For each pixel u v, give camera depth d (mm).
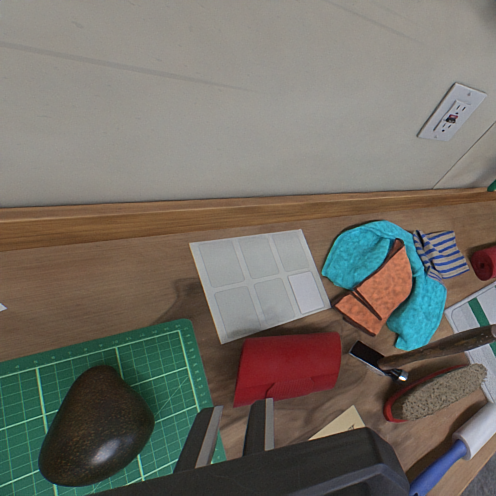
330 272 496
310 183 454
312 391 387
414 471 467
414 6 269
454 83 386
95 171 282
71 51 196
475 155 619
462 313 664
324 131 365
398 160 504
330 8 240
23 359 282
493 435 589
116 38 200
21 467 259
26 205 283
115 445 260
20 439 264
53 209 292
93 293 329
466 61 361
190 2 200
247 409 371
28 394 276
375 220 620
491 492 1331
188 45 222
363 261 525
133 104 242
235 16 218
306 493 89
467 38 329
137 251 366
